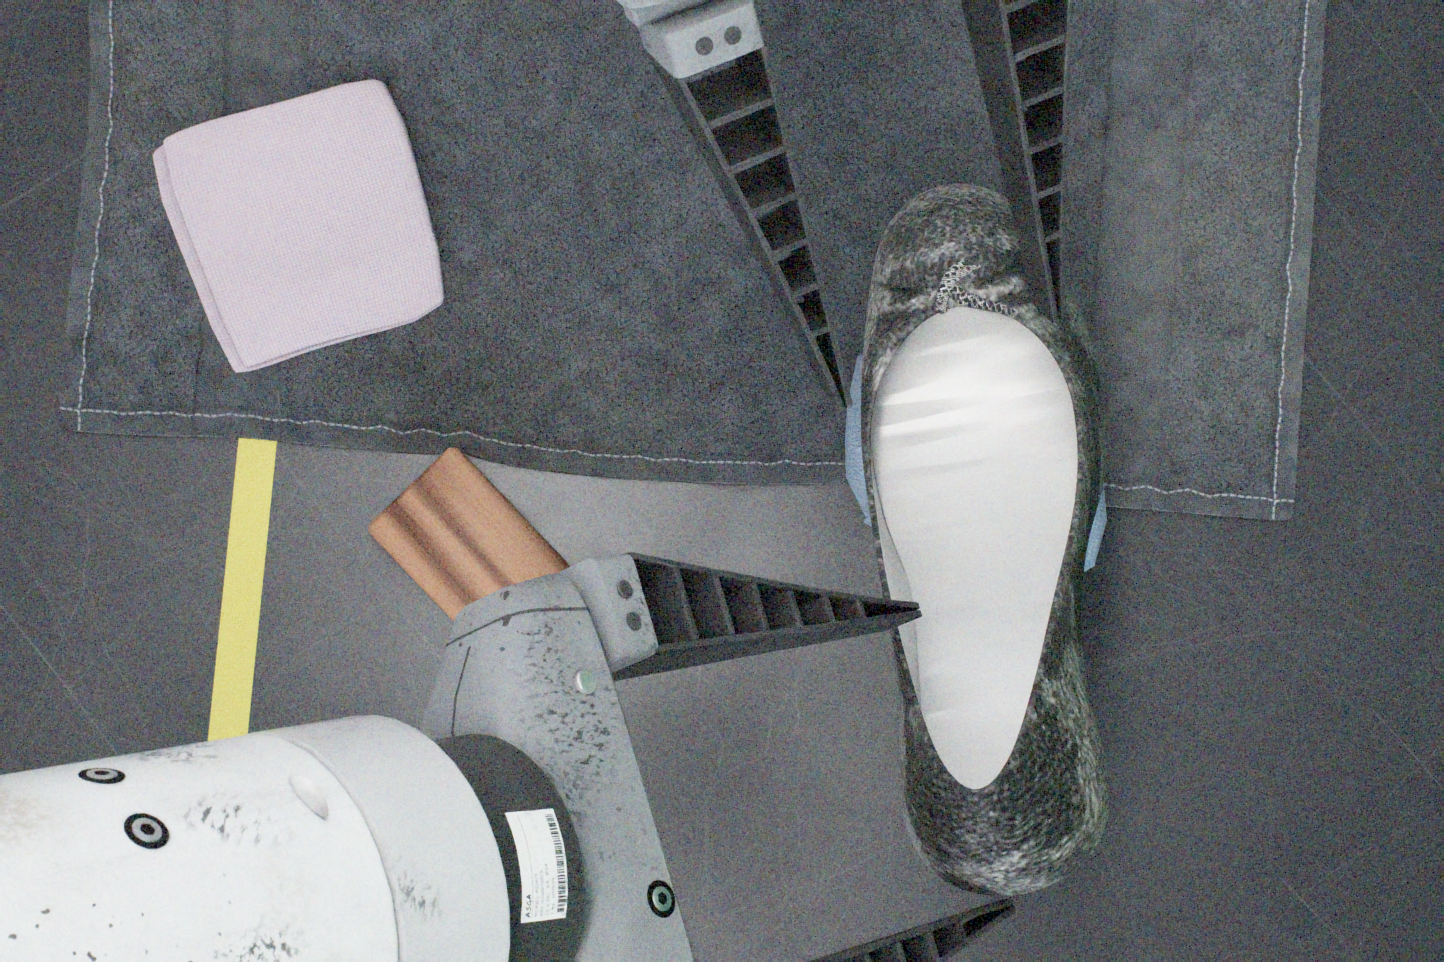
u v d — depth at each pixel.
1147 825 0.887
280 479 0.898
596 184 0.905
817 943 0.882
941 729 0.664
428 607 0.893
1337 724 0.892
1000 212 0.740
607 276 0.902
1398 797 0.889
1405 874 0.886
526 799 0.490
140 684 0.890
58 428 0.899
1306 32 0.913
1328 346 0.906
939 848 0.606
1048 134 0.642
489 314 0.900
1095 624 0.895
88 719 0.888
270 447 0.898
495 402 0.897
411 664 0.891
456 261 0.902
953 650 0.685
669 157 0.907
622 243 0.903
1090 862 0.886
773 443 0.896
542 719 0.516
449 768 0.473
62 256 0.905
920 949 0.596
